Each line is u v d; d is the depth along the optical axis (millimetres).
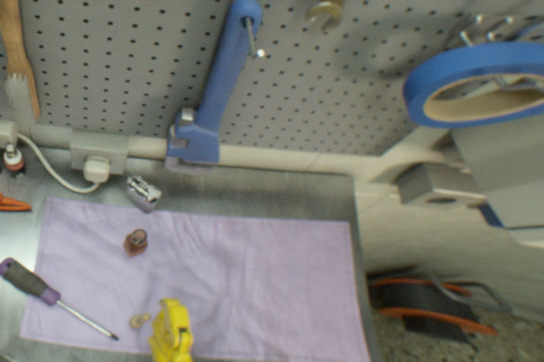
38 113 615
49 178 755
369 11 364
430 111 374
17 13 452
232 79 451
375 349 525
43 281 633
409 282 1104
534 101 331
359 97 473
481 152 480
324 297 575
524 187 437
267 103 524
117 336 592
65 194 736
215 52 469
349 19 380
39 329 610
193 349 564
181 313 383
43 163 756
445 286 1061
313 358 528
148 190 659
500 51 309
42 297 618
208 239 663
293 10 392
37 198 737
